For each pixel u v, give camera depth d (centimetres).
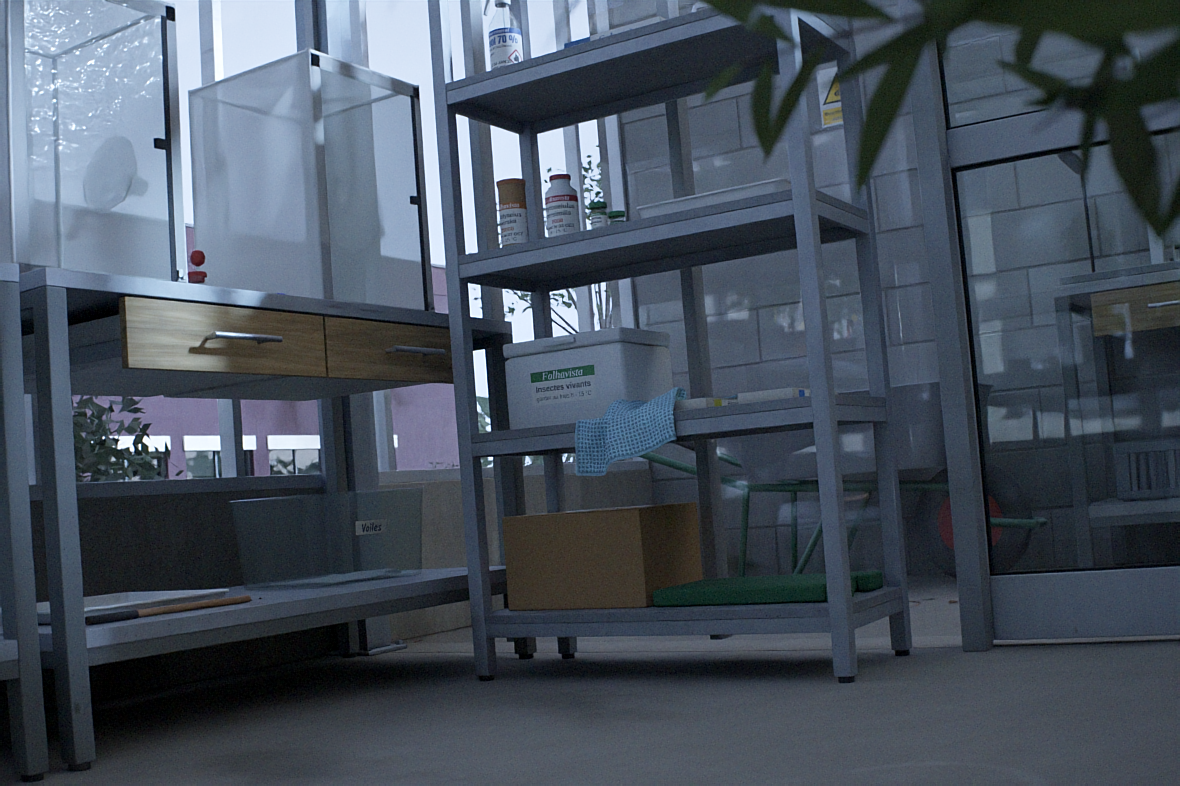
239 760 205.0
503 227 284.6
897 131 459.5
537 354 282.8
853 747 179.1
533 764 186.5
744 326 490.7
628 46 260.6
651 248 280.8
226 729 236.7
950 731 183.3
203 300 235.1
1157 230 31.9
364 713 245.3
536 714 230.0
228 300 240.3
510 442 274.8
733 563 491.9
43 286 207.3
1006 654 250.7
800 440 412.7
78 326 229.7
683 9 505.5
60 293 208.8
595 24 527.1
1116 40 28.3
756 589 251.5
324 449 345.0
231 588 305.2
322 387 297.5
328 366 262.2
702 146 500.7
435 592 283.4
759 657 280.2
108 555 292.8
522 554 281.0
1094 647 247.7
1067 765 155.4
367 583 285.7
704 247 284.4
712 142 498.4
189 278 266.9
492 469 423.9
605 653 309.9
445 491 400.4
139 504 301.8
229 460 332.2
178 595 260.9
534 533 279.4
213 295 237.3
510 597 282.5
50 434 205.4
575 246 266.8
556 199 278.0
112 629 211.1
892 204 460.4
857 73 34.6
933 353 452.0
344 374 266.0
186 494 314.6
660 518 273.2
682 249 284.8
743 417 246.6
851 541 448.1
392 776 185.1
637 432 256.7
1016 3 26.4
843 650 235.0
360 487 349.9
